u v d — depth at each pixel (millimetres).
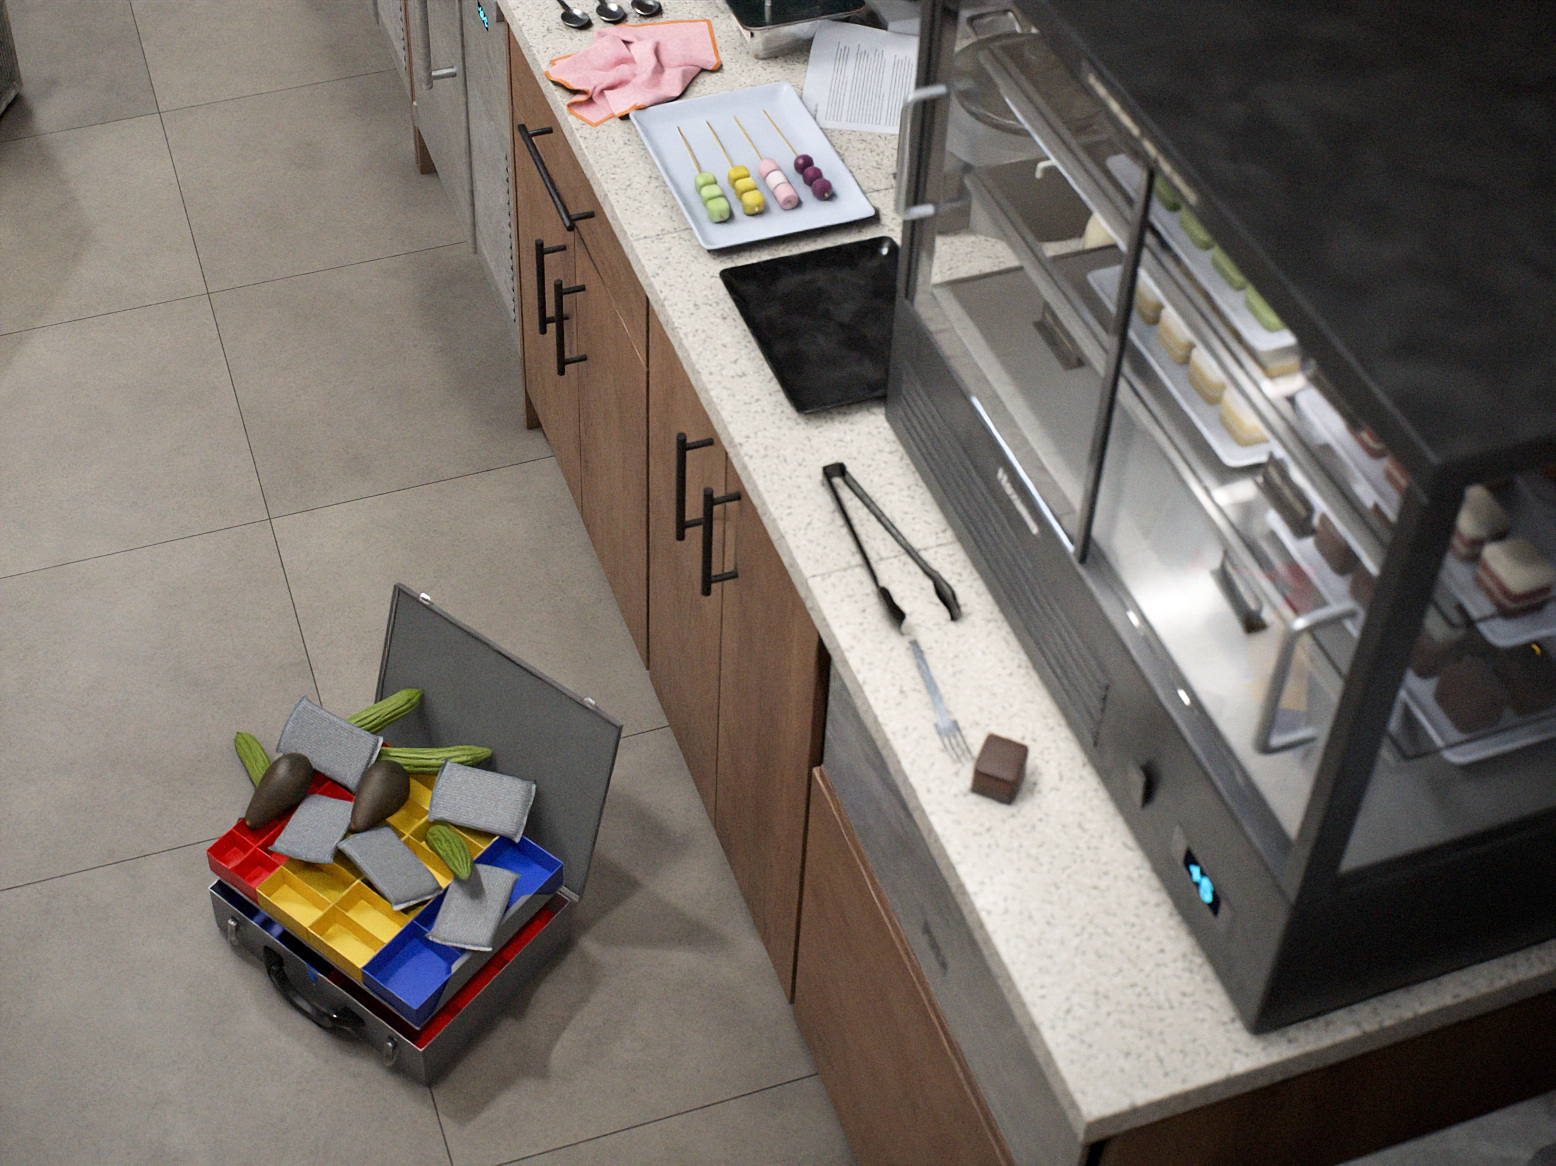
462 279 4059
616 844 3105
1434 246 1576
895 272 2622
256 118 4455
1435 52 1765
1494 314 1518
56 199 4259
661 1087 2814
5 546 3556
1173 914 1949
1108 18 1806
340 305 4007
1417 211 1607
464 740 3013
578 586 3479
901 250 2263
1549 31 1788
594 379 3149
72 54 4643
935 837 2031
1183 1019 1868
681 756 3222
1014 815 2034
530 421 3743
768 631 2523
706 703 2890
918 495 2352
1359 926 1772
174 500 3633
